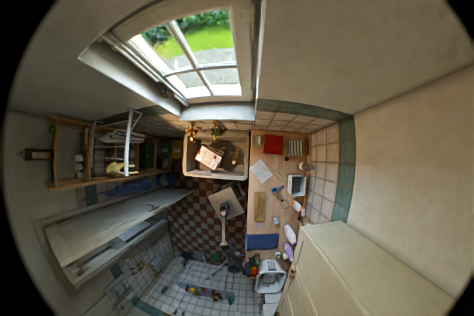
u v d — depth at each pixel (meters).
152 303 0.697
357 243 0.321
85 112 0.324
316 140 0.957
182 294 1.079
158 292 0.939
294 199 1.110
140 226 1.728
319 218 0.792
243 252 2.010
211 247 2.010
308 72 0.285
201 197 2.010
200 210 2.010
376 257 0.210
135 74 0.301
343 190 0.580
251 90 0.582
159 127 0.986
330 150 0.748
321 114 0.590
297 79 0.331
